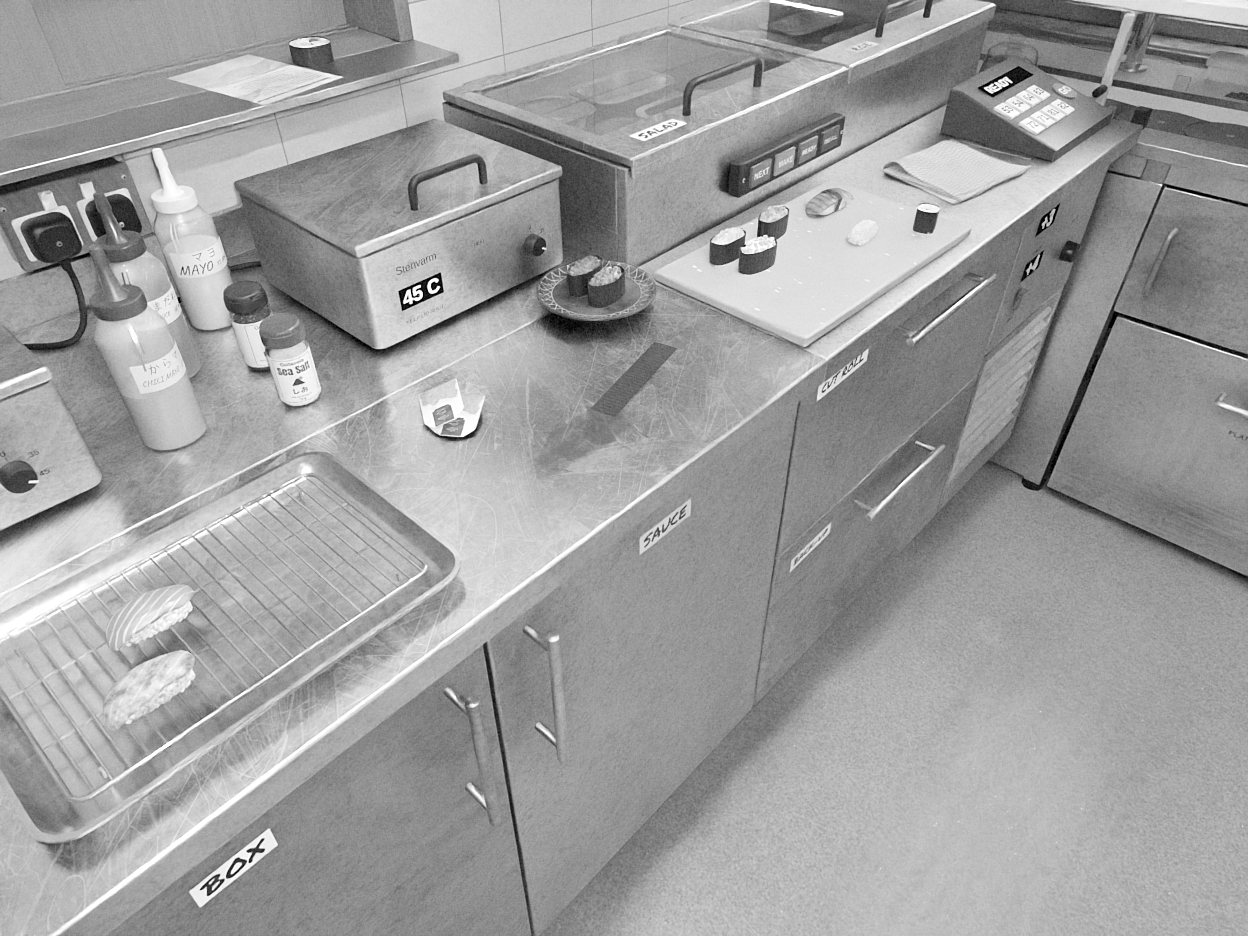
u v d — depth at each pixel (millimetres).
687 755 1343
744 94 1260
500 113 1207
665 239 1210
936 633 1776
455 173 1068
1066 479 2026
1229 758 1568
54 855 573
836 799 1505
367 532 793
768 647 1406
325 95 1107
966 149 1449
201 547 779
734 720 1441
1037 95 1532
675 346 1030
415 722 768
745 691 1417
